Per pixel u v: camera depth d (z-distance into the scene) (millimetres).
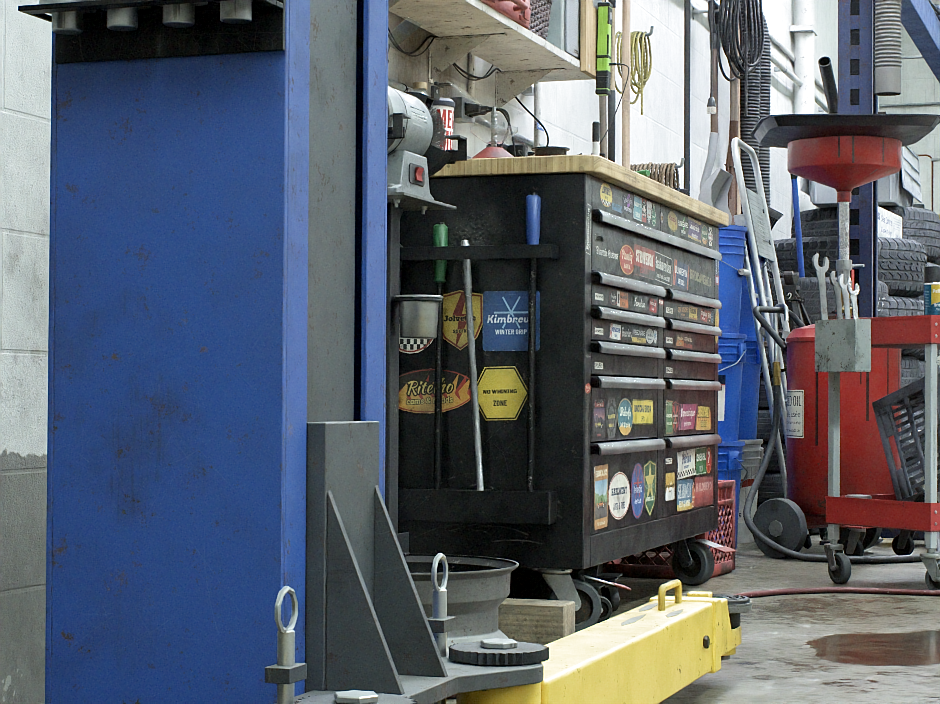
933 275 5643
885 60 6840
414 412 4364
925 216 9540
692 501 5251
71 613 2159
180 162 2126
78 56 2162
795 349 6477
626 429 4578
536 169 4266
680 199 4985
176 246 2126
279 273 2084
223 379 2104
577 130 6479
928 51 9597
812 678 3674
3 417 3210
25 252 3274
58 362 2171
